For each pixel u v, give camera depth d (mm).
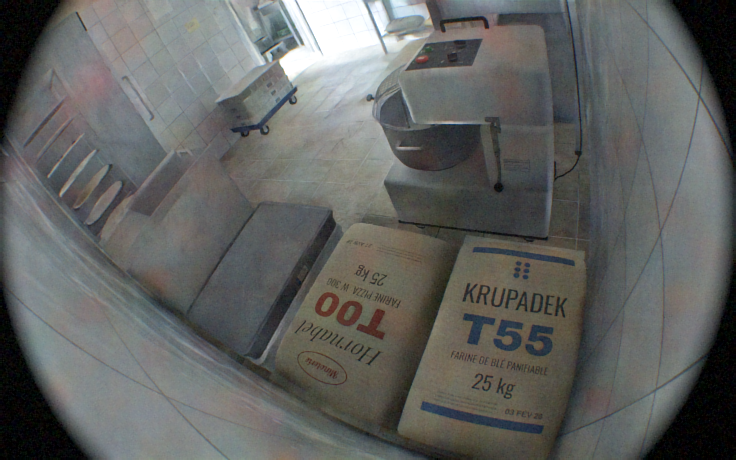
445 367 653
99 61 1297
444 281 877
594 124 1109
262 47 4846
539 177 941
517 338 636
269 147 2645
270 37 4970
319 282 938
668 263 251
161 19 2094
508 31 892
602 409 356
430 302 831
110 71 1383
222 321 1029
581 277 680
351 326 812
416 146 1099
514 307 684
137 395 131
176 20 2223
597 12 640
